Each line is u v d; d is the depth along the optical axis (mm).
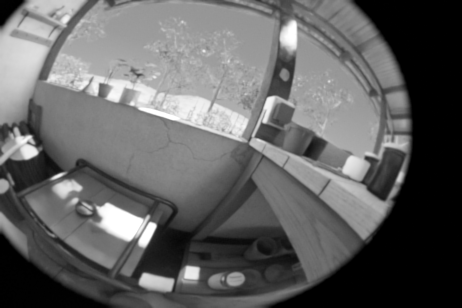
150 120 444
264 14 588
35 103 577
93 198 323
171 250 434
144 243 222
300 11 263
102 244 156
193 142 436
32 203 116
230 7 652
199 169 449
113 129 471
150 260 315
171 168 462
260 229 471
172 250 435
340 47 371
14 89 306
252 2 492
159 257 355
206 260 284
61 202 216
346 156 318
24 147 305
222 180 445
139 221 313
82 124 494
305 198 120
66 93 488
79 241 122
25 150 298
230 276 133
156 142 454
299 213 110
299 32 578
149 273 211
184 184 468
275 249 256
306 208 105
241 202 361
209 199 467
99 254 114
